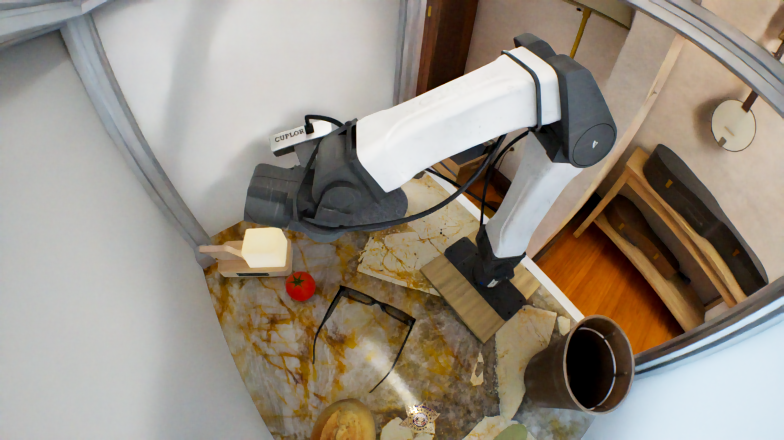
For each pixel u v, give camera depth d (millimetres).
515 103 189
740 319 126
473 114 200
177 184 425
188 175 431
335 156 237
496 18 1151
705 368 163
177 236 436
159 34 237
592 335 349
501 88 182
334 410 324
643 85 471
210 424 205
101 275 160
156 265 296
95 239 168
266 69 398
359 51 481
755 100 385
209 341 350
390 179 240
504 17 1108
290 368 409
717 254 689
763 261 503
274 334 445
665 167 844
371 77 547
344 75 505
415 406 375
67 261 116
